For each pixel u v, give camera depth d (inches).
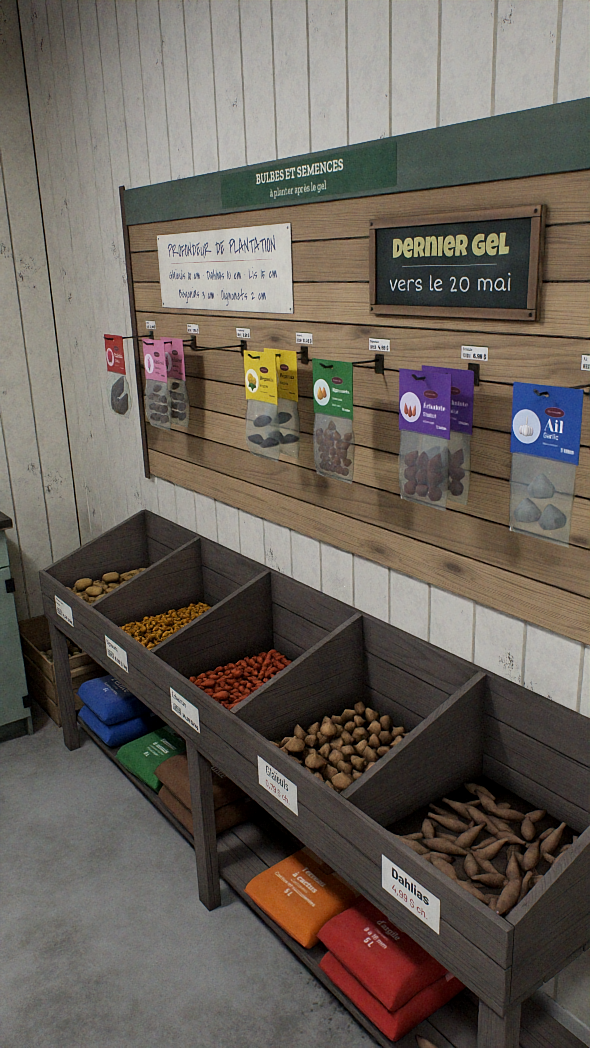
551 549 63.68
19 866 100.09
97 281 122.21
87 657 130.05
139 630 102.58
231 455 99.70
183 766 98.48
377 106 69.93
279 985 82.38
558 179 56.71
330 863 67.62
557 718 66.58
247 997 81.16
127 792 113.43
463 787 73.02
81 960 86.20
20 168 130.47
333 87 73.74
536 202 58.48
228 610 95.41
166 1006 80.50
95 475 138.56
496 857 64.43
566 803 67.66
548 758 68.25
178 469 111.77
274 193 81.93
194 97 91.81
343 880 84.21
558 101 56.37
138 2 97.18
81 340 131.60
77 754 122.70
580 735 65.03
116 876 97.88
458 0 61.22
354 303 76.19
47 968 85.36
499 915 57.62
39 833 105.82
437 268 66.64
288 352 80.80
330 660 83.72
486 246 62.27
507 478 65.77
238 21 82.74
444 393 61.84
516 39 57.99
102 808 110.26
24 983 83.66
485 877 60.82
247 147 85.82
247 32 81.95
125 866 99.46
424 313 68.48
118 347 106.22
